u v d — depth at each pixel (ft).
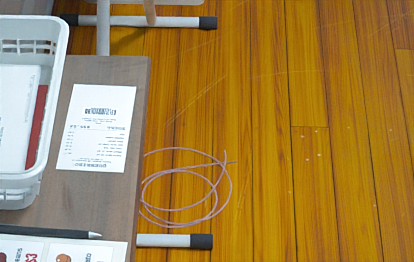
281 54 9.392
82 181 4.659
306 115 8.857
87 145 4.808
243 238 7.937
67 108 4.979
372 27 9.661
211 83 9.122
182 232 7.973
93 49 9.420
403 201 8.204
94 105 4.990
